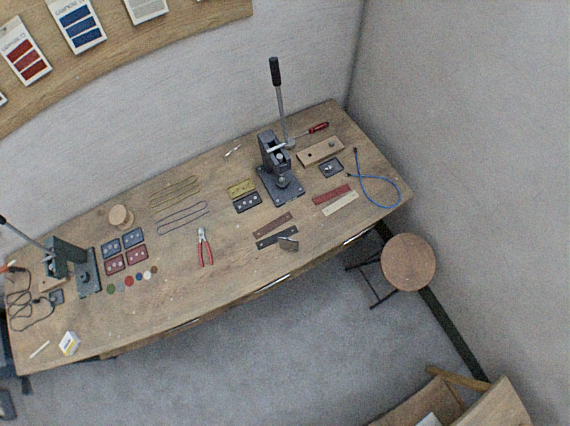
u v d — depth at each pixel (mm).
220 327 1534
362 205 1084
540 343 666
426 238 1325
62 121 685
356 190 1123
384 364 1375
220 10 718
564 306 549
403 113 1109
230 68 943
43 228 946
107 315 808
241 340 1491
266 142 959
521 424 510
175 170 1187
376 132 1377
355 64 1265
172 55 771
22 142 619
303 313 1596
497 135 699
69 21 463
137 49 667
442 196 1083
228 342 1480
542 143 548
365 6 983
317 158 1178
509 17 486
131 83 759
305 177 1161
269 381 1339
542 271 643
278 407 1237
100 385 1185
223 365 1390
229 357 1423
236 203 1093
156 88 832
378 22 969
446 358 1345
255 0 765
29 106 550
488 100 681
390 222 1650
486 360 1066
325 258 1613
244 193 1115
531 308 712
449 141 920
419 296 1617
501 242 819
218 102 1045
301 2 853
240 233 1025
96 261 925
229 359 1415
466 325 1194
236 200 1091
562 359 539
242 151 1240
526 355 750
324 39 1056
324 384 1324
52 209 911
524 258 719
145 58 722
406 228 1489
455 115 839
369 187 1130
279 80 726
